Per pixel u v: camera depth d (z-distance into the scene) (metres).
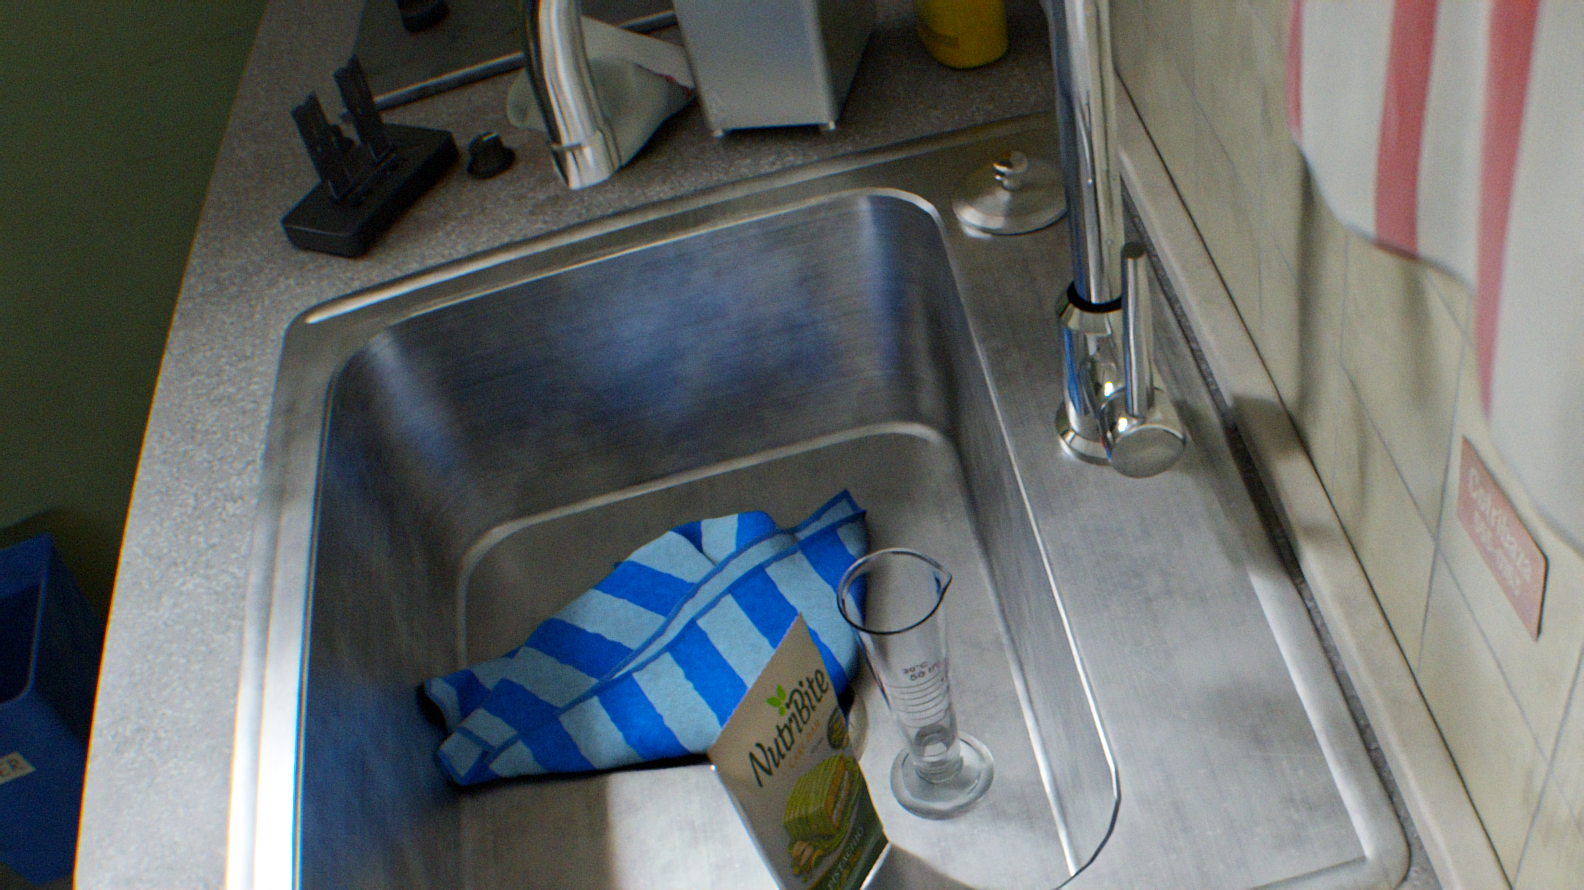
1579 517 0.288
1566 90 0.236
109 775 0.647
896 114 0.906
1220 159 0.722
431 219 0.875
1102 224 0.634
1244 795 0.628
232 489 0.751
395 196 0.866
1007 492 0.779
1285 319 0.688
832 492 0.960
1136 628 0.676
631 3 0.988
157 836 0.628
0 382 1.417
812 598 0.884
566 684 0.868
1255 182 0.675
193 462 0.765
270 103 0.981
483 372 0.868
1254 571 0.691
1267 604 0.681
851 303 0.916
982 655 0.886
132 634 0.696
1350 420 0.634
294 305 0.838
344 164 0.860
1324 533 0.680
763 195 0.861
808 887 0.725
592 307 0.861
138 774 0.647
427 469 0.888
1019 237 0.828
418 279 0.835
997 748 0.850
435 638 0.868
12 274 1.329
